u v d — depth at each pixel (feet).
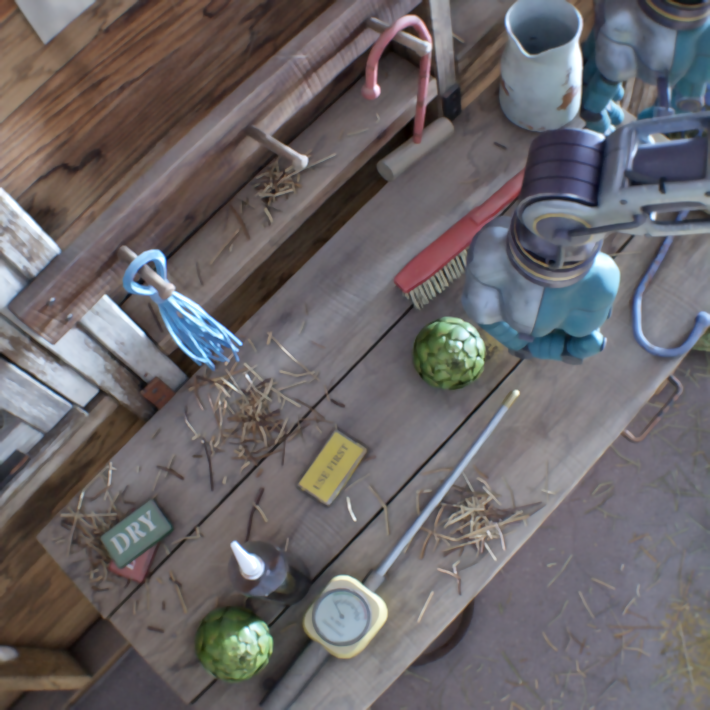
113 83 2.956
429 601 3.617
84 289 2.991
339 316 4.125
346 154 3.965
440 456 3.826
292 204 3.916
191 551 3.844
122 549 3.797
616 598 5.808
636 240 4.031
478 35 4.095
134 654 6.170
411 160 3.782
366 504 3.802
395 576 3.675
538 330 2.726
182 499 3.933
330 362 4.053
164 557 3.855
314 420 3.969
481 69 5.017
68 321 3.027
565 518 6.056
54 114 2.842
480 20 4.125
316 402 4.001
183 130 3.431
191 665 3.666
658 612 5.726
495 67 5.136
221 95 3.460
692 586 5.746
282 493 3.875
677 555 5.838
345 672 3.565
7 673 4.897
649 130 2.105
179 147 2.944
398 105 4.017
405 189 4.305
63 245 3.338
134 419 4.683
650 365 3.817
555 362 3.891
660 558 5.851
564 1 3.824
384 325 4.075
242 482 3.924
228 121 2.980
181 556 3.842
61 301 2.935
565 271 2.479
